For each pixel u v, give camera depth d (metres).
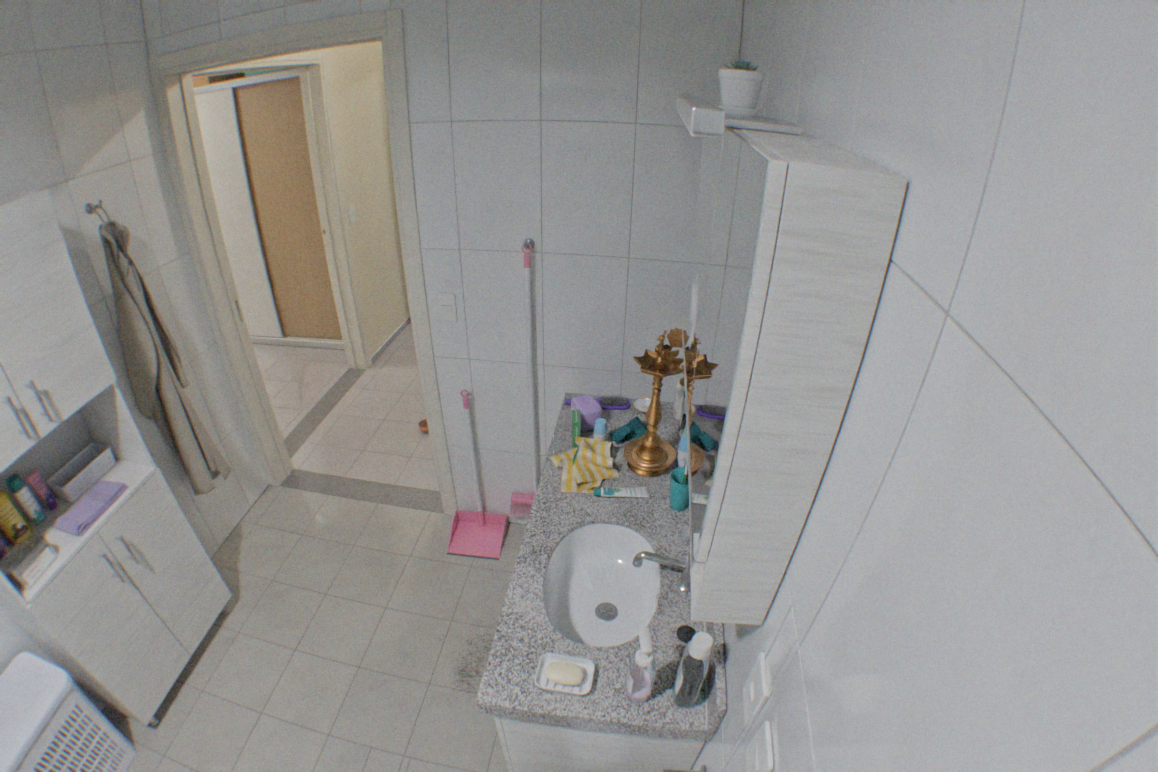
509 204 1.749
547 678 1.056
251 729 1.599
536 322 1.980
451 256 1.878
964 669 0.279
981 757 0.238
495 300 1.952
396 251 4.052
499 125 1.607
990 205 0.298
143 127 1.605
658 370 1.478
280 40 1.488
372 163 3.470
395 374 3.734
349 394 3.506
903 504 0.403
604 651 1.123
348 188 3.221
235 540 2.367
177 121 1.704
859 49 0.516
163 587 1.606
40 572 1.130
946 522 0.334
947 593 0.317
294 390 3.535
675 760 1.117
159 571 1.591
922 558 0.360
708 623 1.142
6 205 0.939
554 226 1.772
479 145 1.649
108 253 1.494
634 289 1.858
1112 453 0.189
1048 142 0.234
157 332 1.760
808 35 0.713
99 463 1.559
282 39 1.486
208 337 2.176
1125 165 0.178
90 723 1.233
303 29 1.465
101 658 1.297
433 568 2.325
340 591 2.179
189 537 1.752
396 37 1.467
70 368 1.214
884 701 0.371
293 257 3.657
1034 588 0.231
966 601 0.293
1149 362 0.170
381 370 3.779
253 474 2.580
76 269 1.437
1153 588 0.154
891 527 0.419
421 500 2.690
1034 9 0.226
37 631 1.163
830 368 0.528
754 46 1.164
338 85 2.876
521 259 1.853
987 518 0.286
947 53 0.334
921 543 0.365
